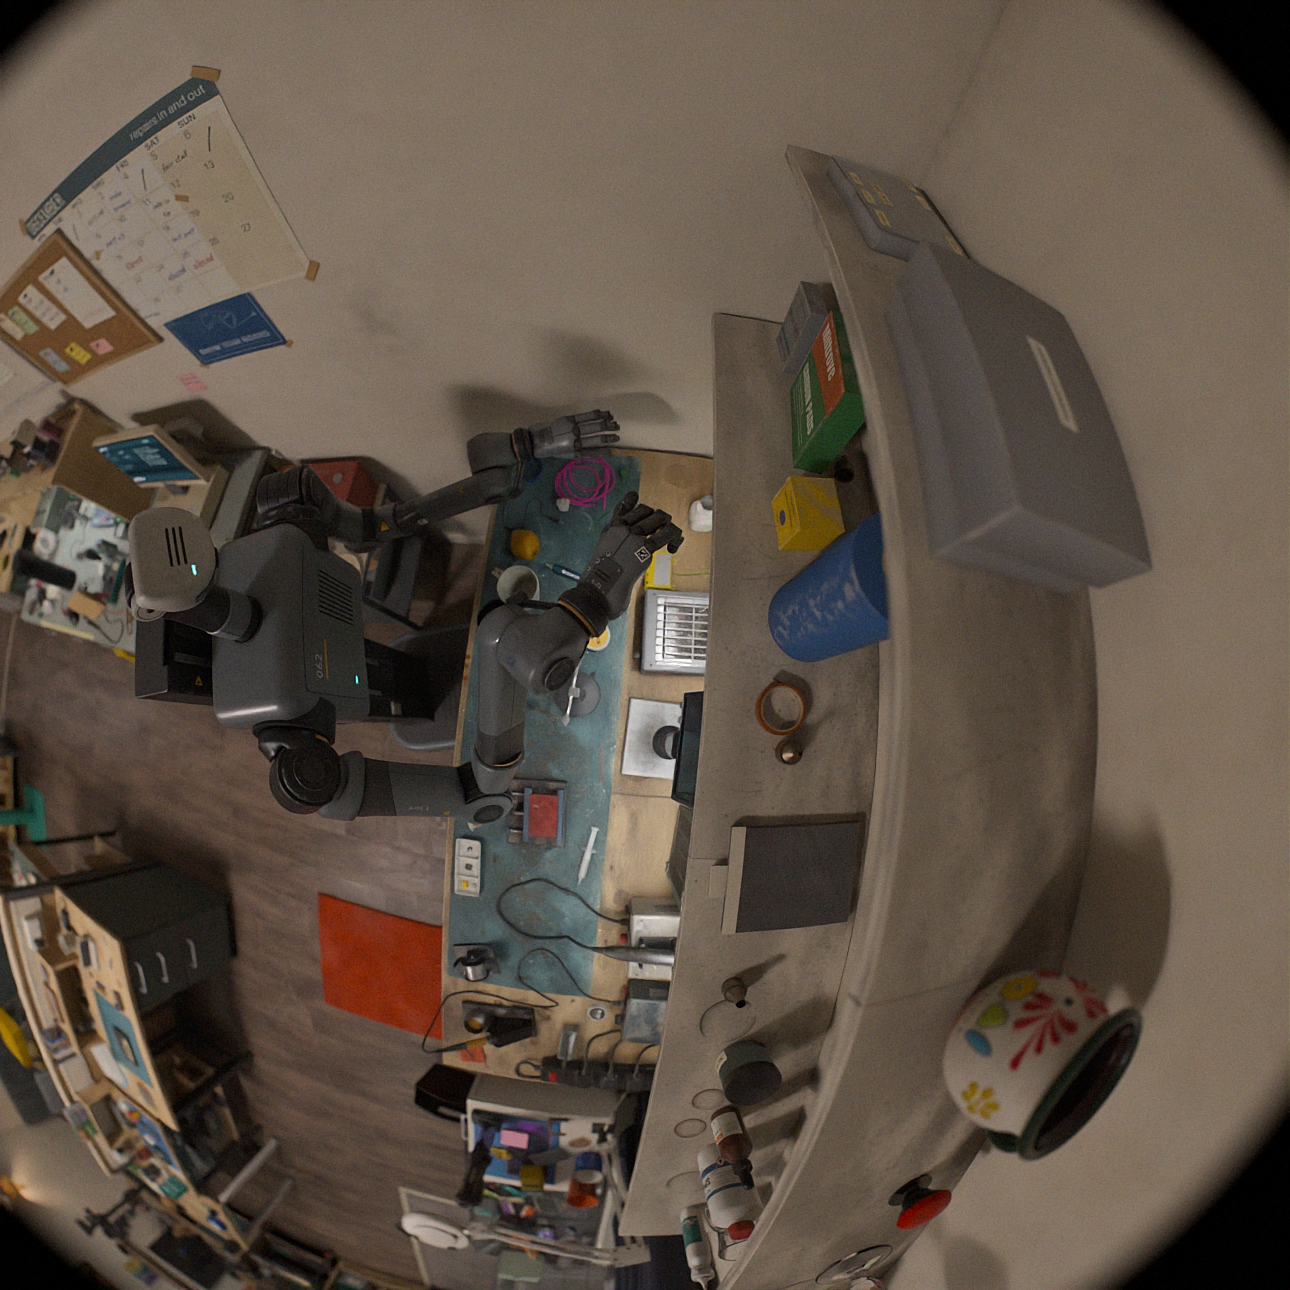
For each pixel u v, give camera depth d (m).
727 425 0.596
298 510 0.595
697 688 0.983
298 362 0.787
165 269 0.433
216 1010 1.365
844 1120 0.153
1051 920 0.175
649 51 0.243
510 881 0.894
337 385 0.884
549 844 0.903
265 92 0.207
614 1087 0.725
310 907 1.545
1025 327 0.175
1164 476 0.143
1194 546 0.125
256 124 0.250
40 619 0.994
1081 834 0.186
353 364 0.818
